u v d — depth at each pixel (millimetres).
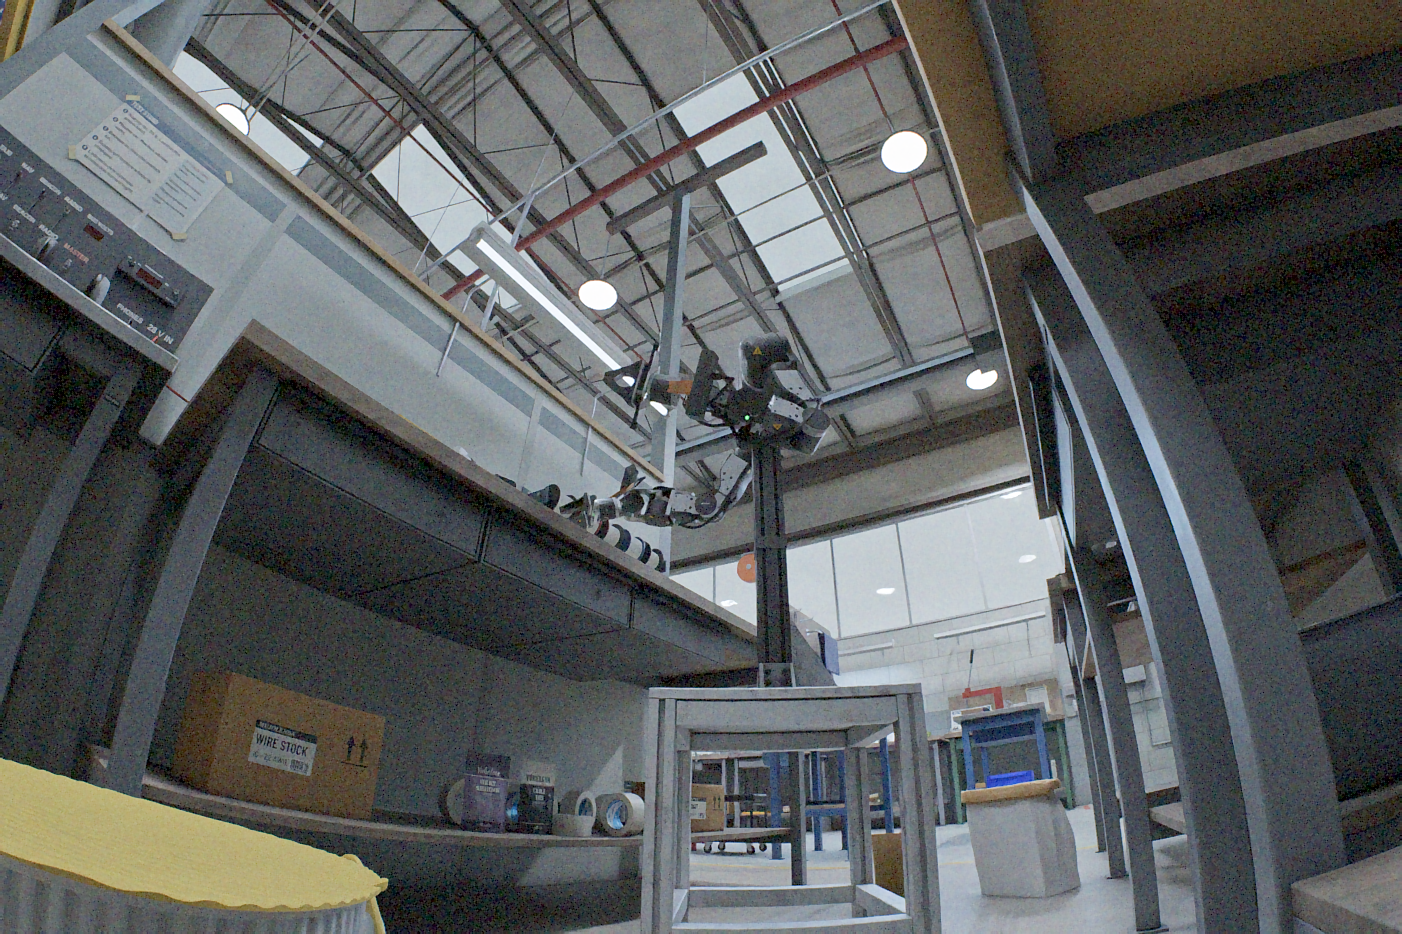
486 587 1243
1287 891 180
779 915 1334
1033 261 646
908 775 748
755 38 4681
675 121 5492
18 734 644
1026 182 494
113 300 896
